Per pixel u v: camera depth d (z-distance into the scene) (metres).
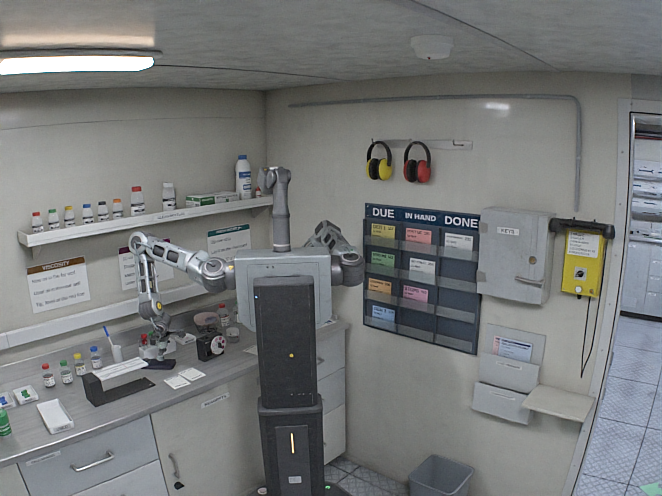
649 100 1.452
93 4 0.742
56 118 1.820
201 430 1.913
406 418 2.430
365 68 1.860
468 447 2.209
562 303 1.818
